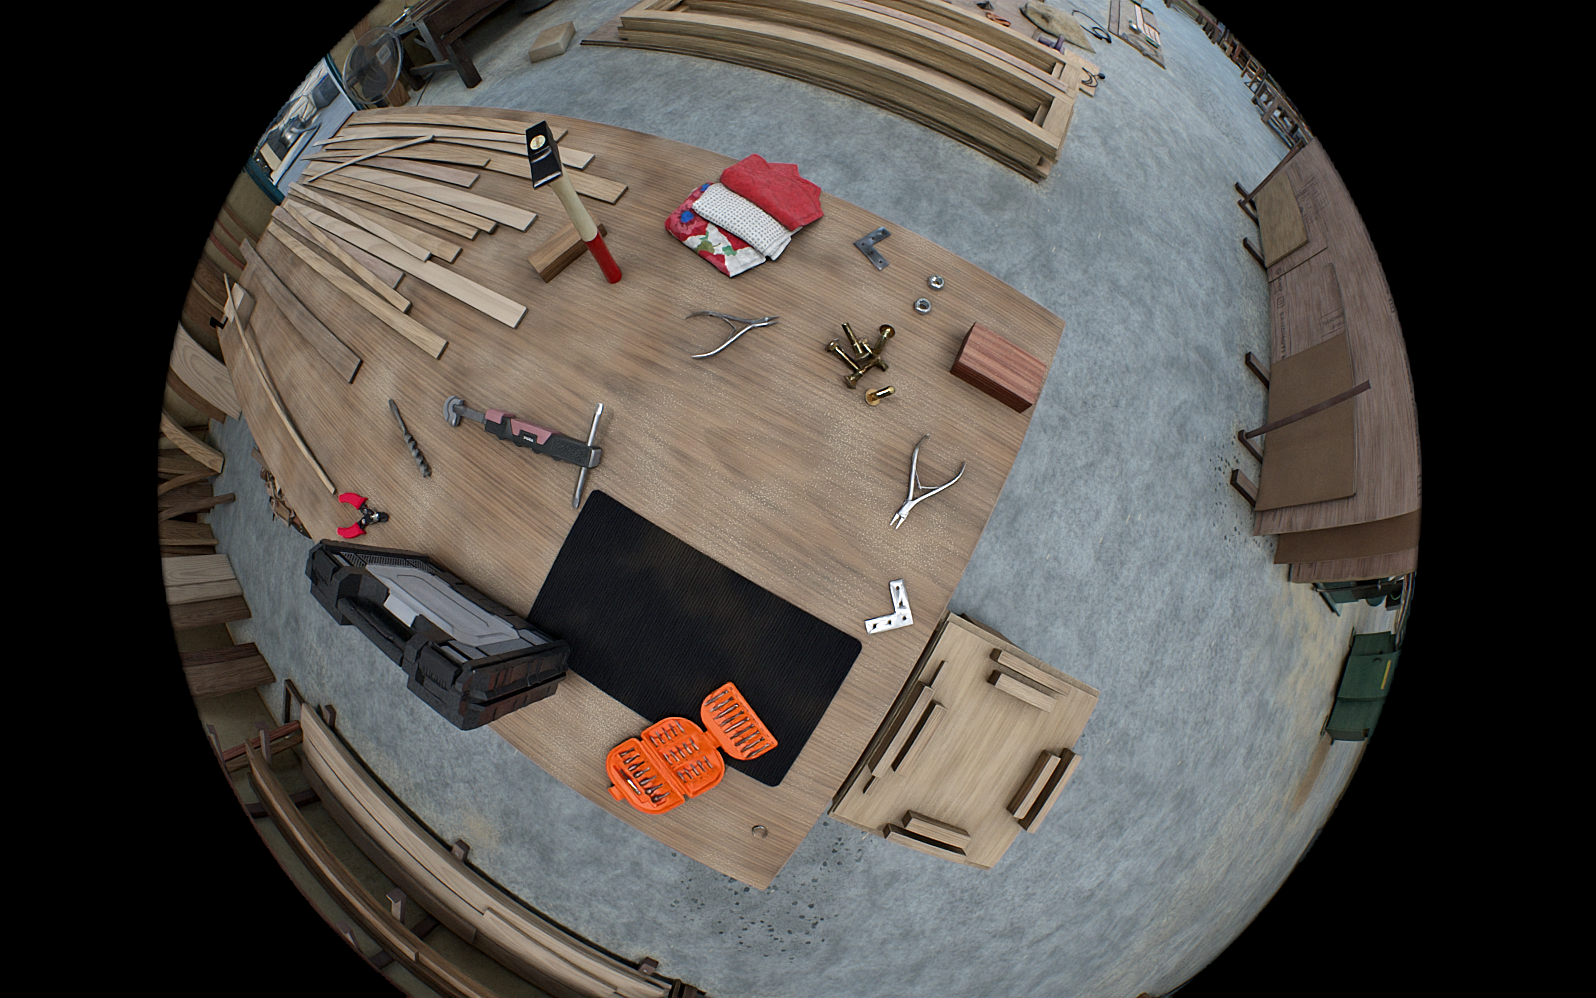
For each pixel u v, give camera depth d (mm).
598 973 1111
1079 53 1904
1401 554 581
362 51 769
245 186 875
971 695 867
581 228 584
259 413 714
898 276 736
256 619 1392
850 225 750
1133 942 1179
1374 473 731
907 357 717
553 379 712
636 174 769
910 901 1296
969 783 840
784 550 677
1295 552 1285
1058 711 859
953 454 696
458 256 751
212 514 1465
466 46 1957
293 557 1448
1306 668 1370
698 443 698
